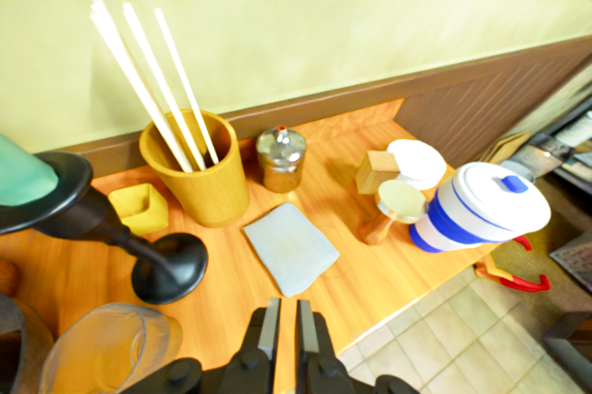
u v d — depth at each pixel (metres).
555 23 0.493
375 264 0.272
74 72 0.190
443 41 0.372
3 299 0.161
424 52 0.373
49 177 0.107
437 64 0.415
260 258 0.257
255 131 0.317
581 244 1.162
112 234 0.152
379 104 0.404
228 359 0.207
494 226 0.186
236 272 0.257
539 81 0.748
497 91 0.654
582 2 0.475
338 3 0.245
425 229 0.258
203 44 0.217
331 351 0.070
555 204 1.531
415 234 0.284
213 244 0.277
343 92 0.339
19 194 0.098
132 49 0.196
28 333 0.151
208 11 0.199
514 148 1.252
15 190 0.097
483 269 1.164
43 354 0.157
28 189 0.100
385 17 0.286
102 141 0.241
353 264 0.270
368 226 0.275
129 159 0.261
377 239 0.271
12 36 0.159
